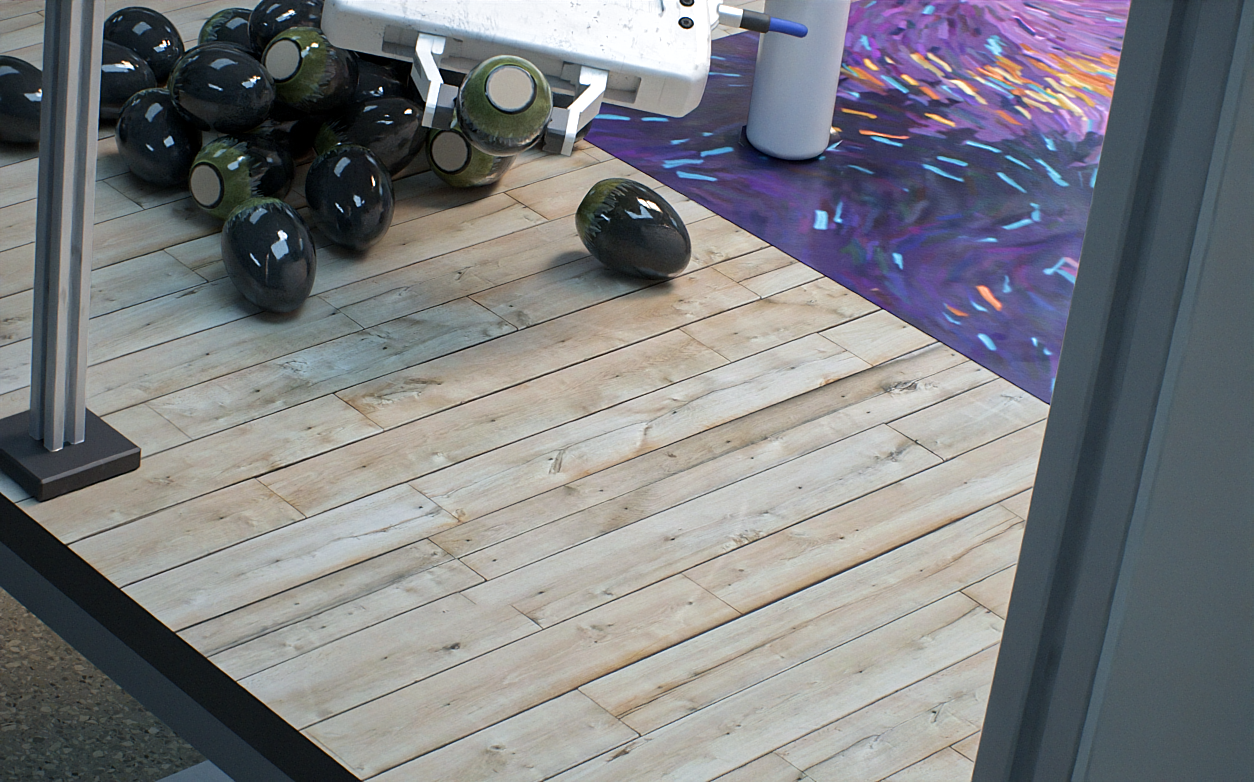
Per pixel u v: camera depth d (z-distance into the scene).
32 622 3.058
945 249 1.890
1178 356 1.001
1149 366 1.011
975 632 1.545
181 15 2.053
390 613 1.502
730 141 1.982
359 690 1.446
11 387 1.635
